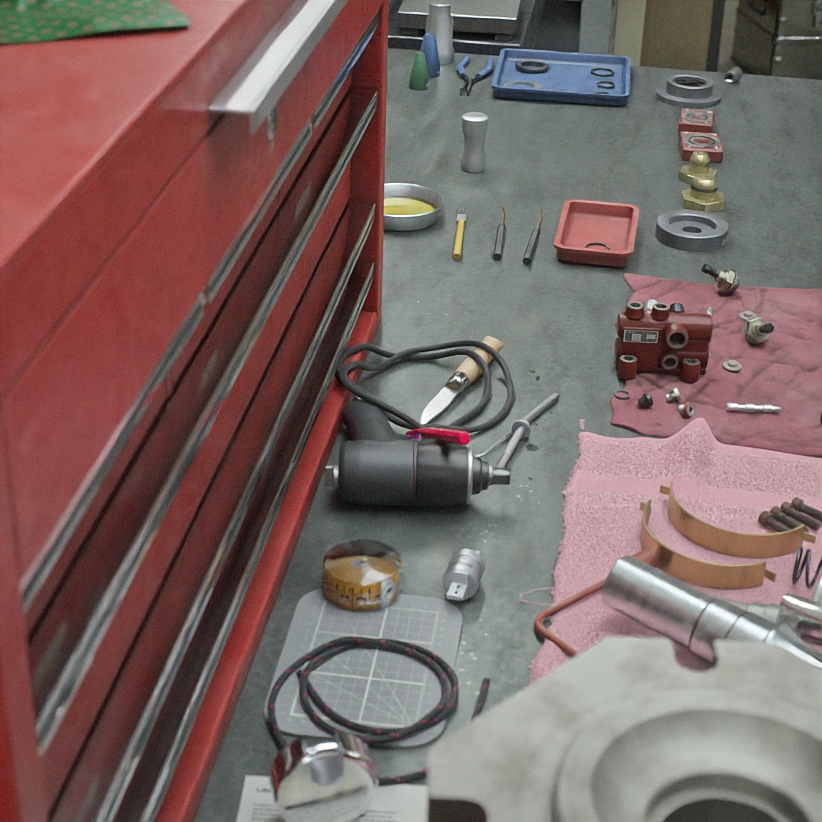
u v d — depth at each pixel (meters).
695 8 5.329
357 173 1.620
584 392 1.601
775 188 2.114
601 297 1.798
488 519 1.392
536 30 3.044
